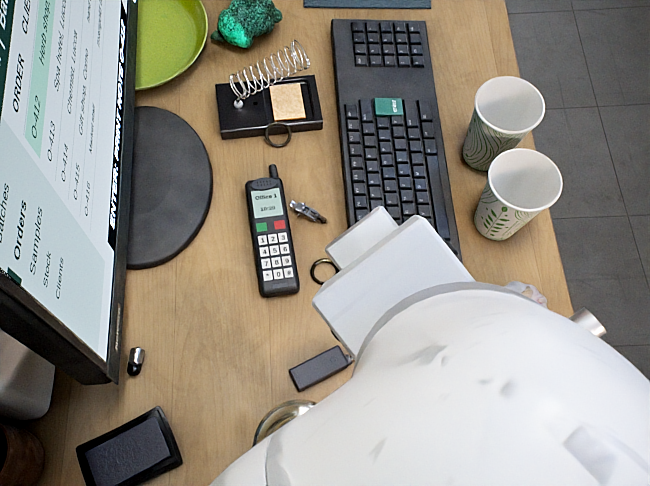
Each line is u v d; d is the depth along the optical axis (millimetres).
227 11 896
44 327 469
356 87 881
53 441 710
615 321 1563
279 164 855
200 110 884
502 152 808
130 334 758
